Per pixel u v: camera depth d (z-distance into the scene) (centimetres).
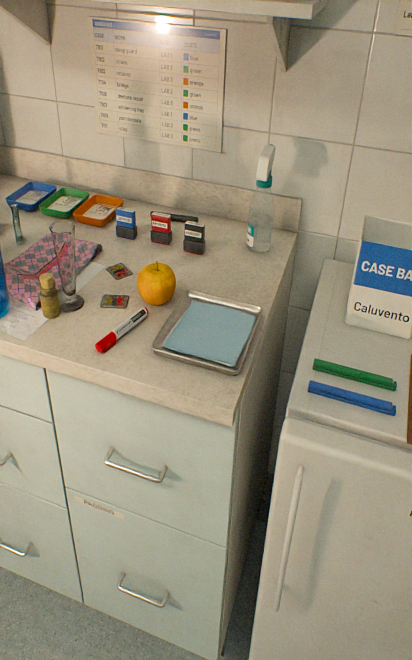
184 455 95.6
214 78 117.8
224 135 123.9
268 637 114.1
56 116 137.6
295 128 117.3
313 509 89.7
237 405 83.1
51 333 94.1
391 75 105.6
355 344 102.5
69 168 142.1
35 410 105.3
